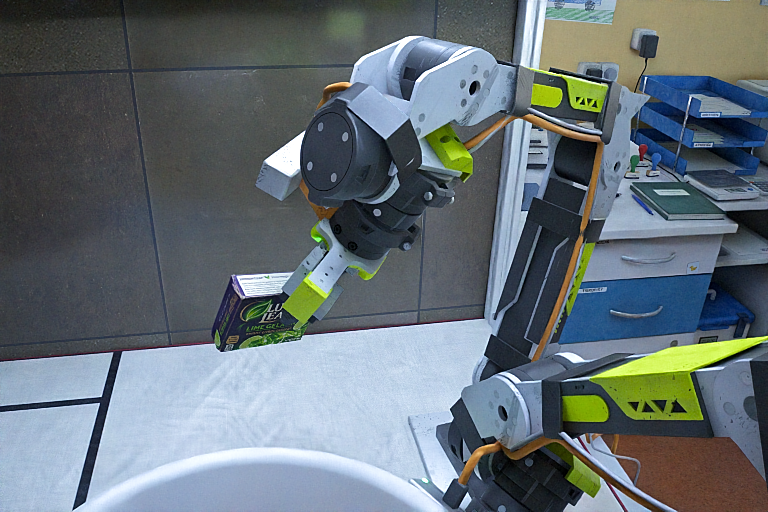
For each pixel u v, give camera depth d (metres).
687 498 1.758
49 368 0.957
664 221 1.615
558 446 0.484
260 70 0.858
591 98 0.564
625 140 0.633
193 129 0.876
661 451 1.920
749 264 2.110
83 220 0.901
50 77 0.807
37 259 0.912
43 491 0.749
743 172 1.931
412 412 0.898
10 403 0.884
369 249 0.518
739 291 2.165
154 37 0.812
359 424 0.873
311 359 1.000
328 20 0.847
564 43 2.067
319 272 0.481
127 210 0.907
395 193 0.484
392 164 0.440
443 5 0.868
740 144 1.901
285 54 0.856
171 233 0.937
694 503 1.742
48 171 0.860
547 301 0.667
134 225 0.920
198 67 0.840
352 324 1.073
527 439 0.436
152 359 0.986
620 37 2.089
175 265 0.961
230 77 0.855
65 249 0.914
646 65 2.081
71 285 0.941
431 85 0.433
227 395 0.918
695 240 1.656
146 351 1.004
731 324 2.058
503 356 0.705
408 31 0.875
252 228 0.959
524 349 0.693
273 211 0.954
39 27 0.779
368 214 0.499
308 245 0.991
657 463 1.876
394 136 0.427
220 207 0.934
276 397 0.918
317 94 0.889
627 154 0.645
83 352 0.995
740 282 2.158
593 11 2.034
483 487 0.744
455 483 0.446
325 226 0.524
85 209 0.894
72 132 0.844
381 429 0.866
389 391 0.937
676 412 0.323
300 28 0.845
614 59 2.120
